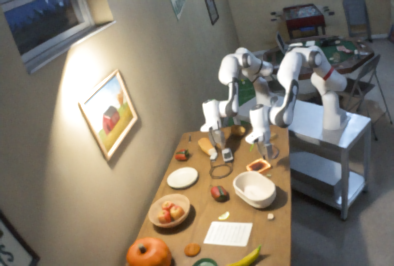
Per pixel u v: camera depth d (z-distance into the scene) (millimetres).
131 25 1905
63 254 1096
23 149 999
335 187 2164
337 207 2112
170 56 2481
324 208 2298
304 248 2042
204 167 1955
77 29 1577
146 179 1859
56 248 1067
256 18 5506
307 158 2504
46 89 1149
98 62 1527
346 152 1799
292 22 4266
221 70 1974
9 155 930
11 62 969
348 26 5103
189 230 1522
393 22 4256
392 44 4725
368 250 1819
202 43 3434
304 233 2158
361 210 2140
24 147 1005
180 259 1371
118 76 1664
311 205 2373
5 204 877
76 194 1249
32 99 1069
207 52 3582
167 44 2451
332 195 2194
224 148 1917
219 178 1814
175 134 2377
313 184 2331
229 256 1312
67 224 1159
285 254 1229
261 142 1602
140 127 1878
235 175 1799
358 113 3259
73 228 1188
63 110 1241
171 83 2432
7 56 950
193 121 2802
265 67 2264
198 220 1567
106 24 1664
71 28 1527
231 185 1733
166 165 2153
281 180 1644
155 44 2230
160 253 1278
